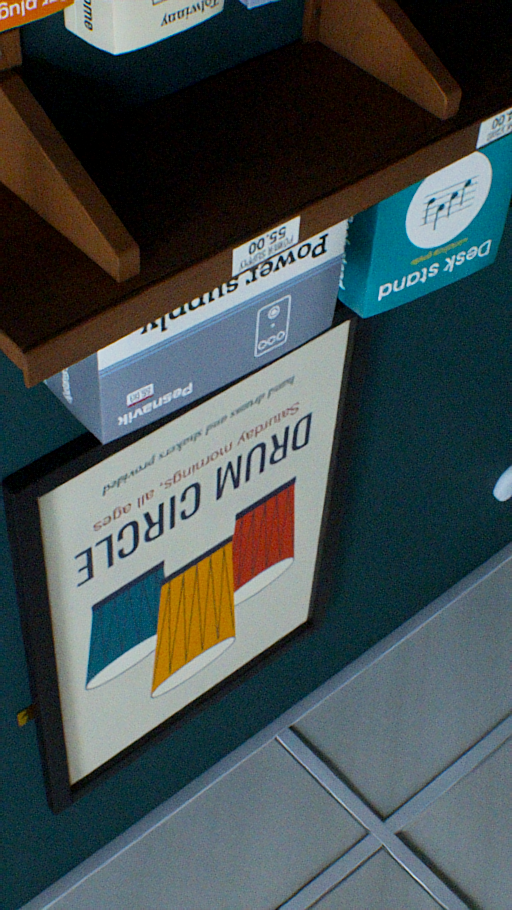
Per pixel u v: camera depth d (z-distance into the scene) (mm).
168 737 1829
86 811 1793
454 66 1109
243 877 1896
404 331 1577
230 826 1947
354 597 1980
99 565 1408
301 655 1977
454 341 1685
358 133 1035
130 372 994
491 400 1882
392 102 1067
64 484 1273
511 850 1948
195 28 1032
